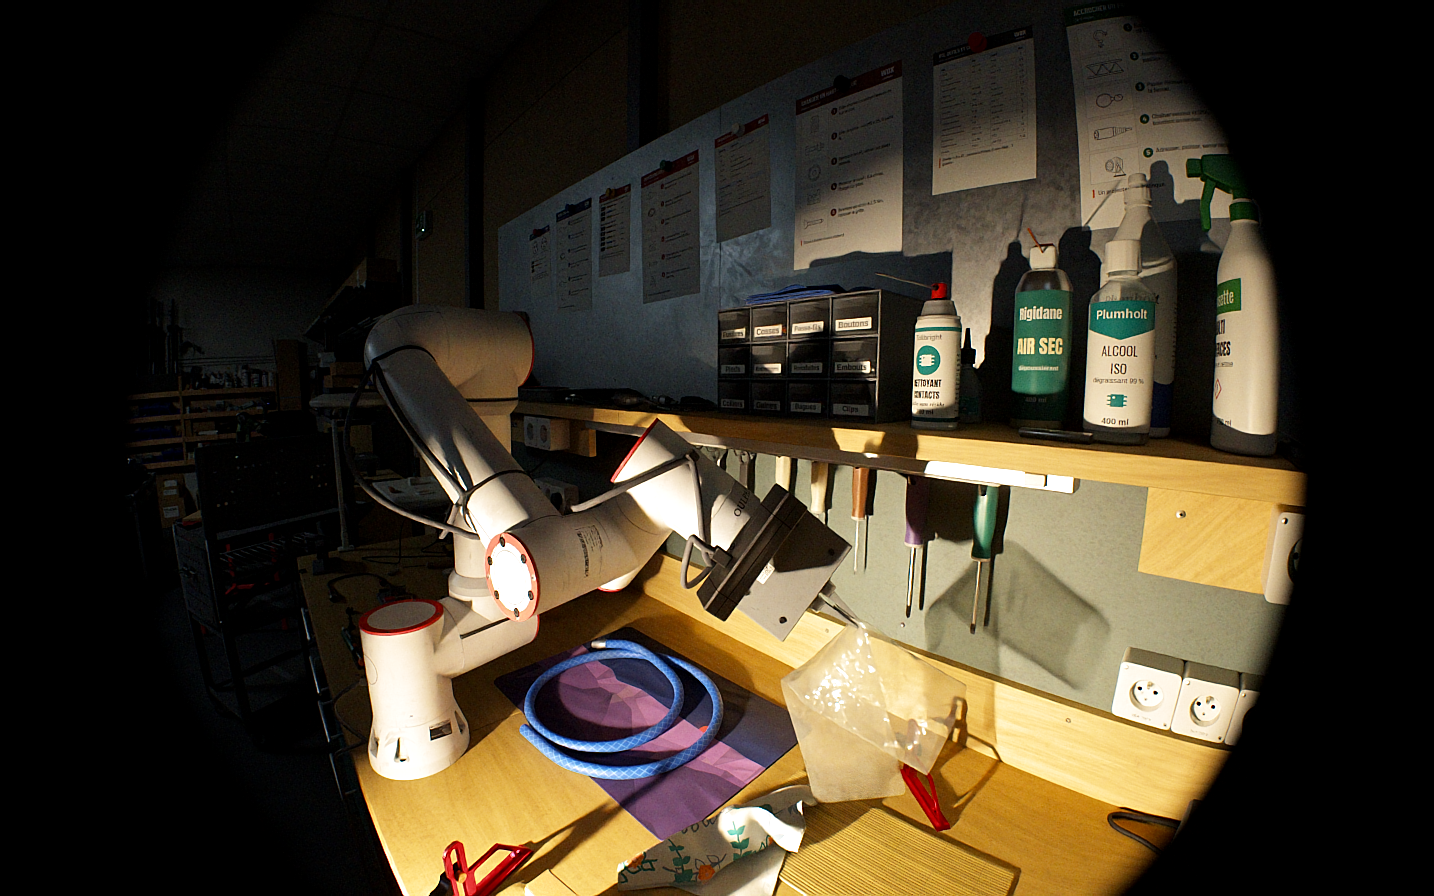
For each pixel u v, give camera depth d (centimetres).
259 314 538.8
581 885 52.5
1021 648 70.0
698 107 120.5
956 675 75.5
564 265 153.8
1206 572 40.1
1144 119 53.2
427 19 169.1
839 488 90.4
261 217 366.9
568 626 115.1
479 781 67.5
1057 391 56.3
